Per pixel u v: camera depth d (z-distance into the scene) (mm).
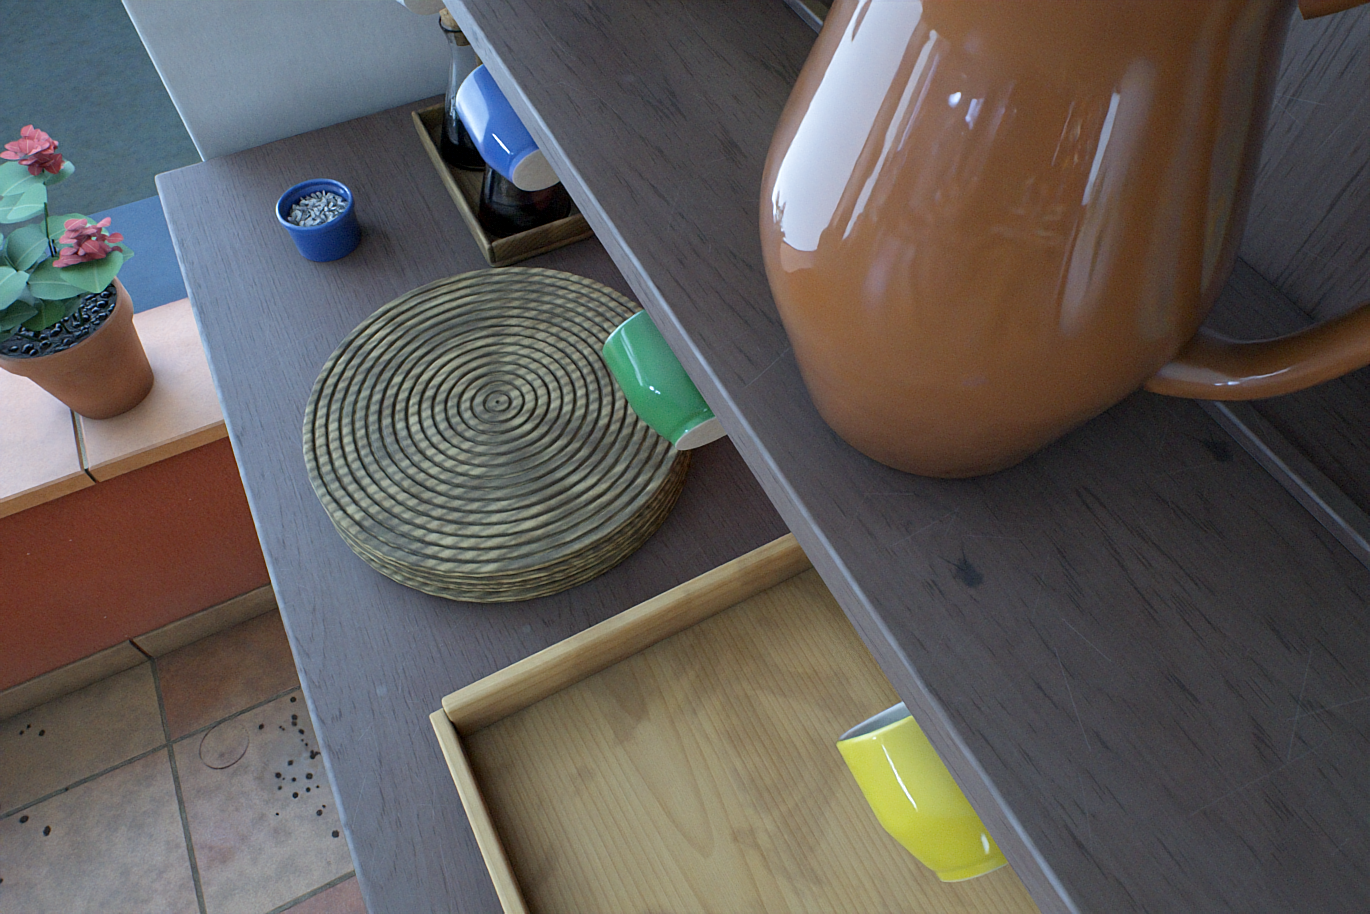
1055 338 212
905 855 585
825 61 217
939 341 219
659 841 589
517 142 520
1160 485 294
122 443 1233
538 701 640
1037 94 181
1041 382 222
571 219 873
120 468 1233
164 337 1336
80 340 1162
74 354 1126
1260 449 295
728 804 602
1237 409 302
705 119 397
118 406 1244
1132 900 227
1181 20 166
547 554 653
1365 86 289
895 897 571
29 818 1447
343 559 707
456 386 737
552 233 875
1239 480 295
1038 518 287
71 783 1477
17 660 1447
